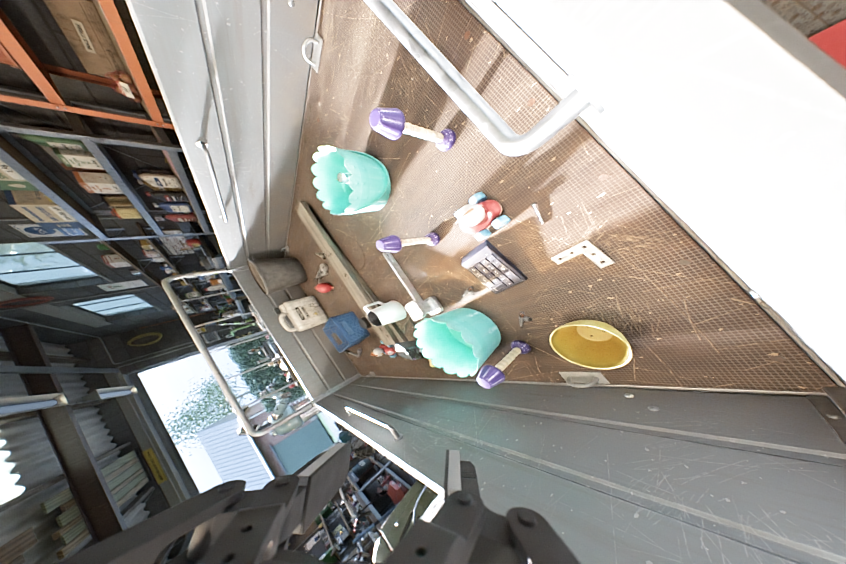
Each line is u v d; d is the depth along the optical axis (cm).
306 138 73.6
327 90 57.6
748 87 5.1
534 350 47.8
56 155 129.1
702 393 31.1
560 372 45.4
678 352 31.6
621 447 28.4
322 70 55.8
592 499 24.2
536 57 15.2
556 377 46.8
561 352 37.1
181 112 56.3
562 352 37.2
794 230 5.5
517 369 53.2
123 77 111.3
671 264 28.4
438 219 50.6
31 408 236.9
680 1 5.2
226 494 7.8
